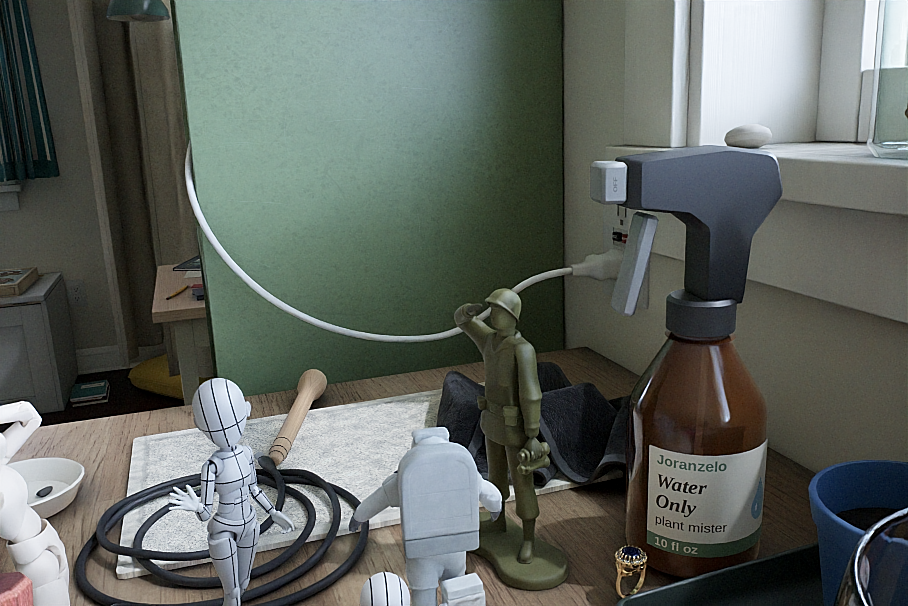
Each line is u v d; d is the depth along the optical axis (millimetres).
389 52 702
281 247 708
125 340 2909
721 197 361
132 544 435
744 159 358
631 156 364
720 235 365
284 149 690
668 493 381
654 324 663
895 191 386
